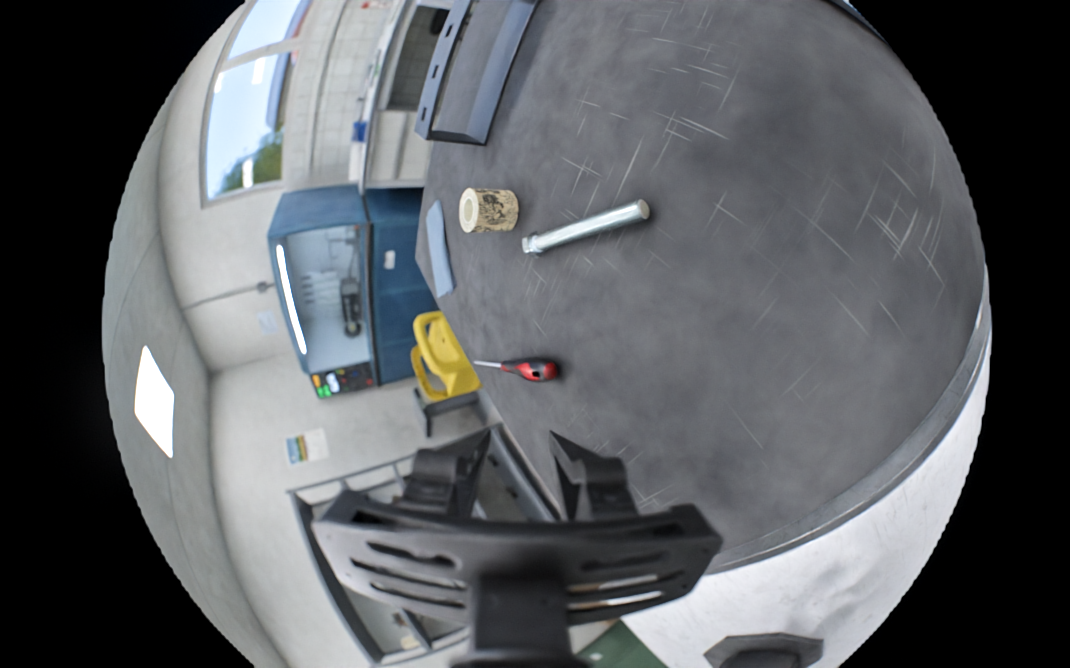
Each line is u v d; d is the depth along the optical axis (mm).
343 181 1874
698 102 144
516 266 340
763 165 127
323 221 1402
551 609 60
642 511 252
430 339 1279
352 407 2475
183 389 1106
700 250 175
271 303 2061
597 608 81
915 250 59
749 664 111
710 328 180
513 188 317
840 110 71
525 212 309
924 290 57
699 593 222
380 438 2386
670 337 206
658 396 223
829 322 116
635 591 79
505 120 304
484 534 71
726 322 171
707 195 162
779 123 108
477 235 400
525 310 342
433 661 1089
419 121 307
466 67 355
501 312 385
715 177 154
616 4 149
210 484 1094
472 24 321
